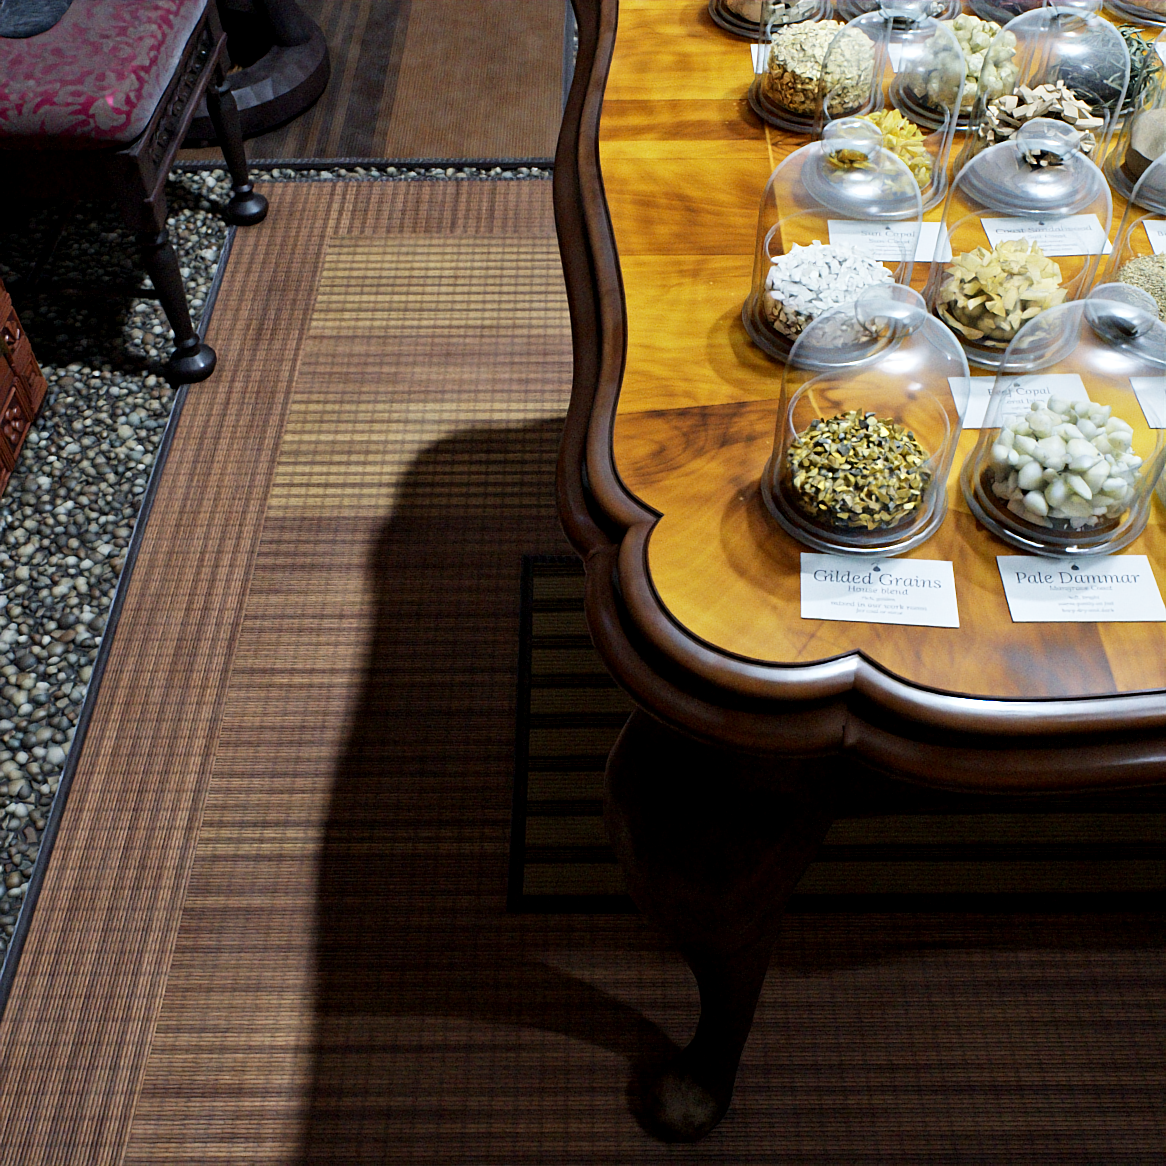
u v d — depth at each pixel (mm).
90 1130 1227
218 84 1980
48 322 2009
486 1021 1293
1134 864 1396
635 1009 1300
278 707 1536
